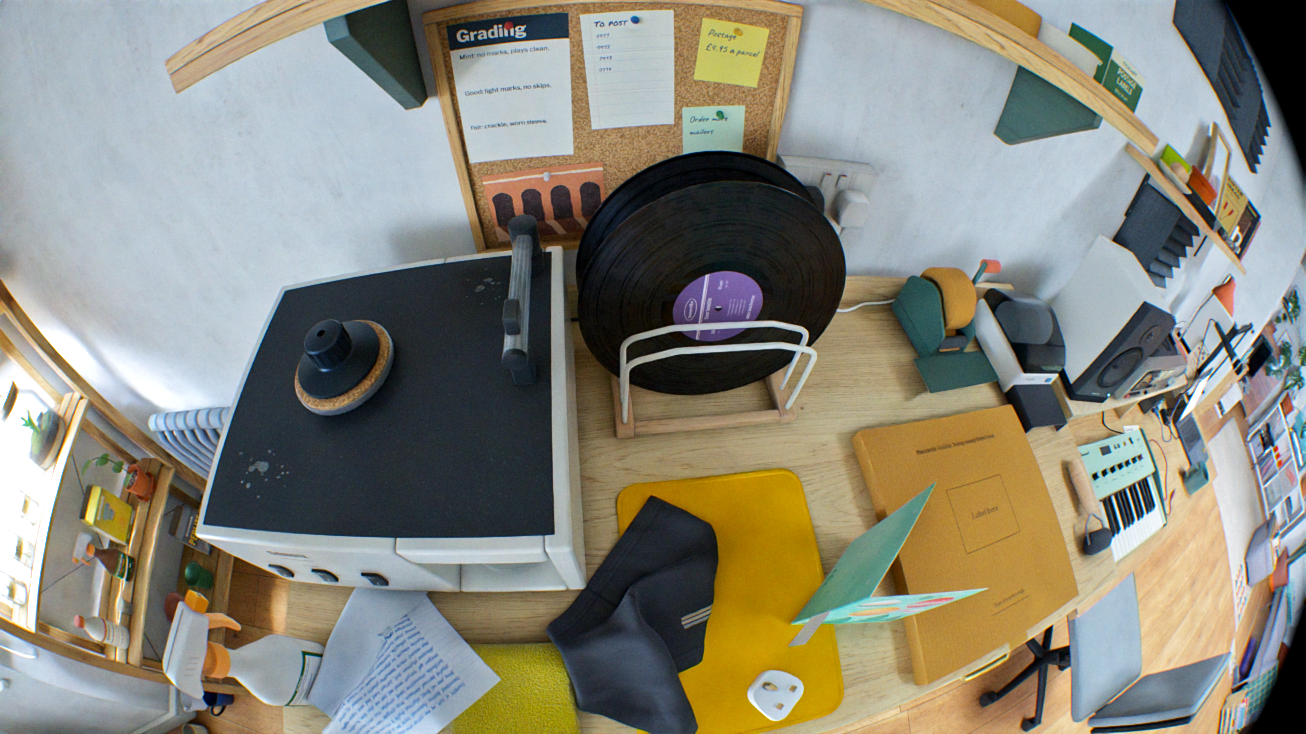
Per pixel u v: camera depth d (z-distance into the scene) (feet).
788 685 1.222
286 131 1.345
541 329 1.378
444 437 1.175
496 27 1.173
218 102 1.127
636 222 1.286
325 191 1.624
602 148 1.621
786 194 1.222
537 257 1.480
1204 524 3.108
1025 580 1.282
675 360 1.774
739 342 1.717
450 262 1.577
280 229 1.727
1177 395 2.322
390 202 1.739
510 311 1.102
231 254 1.767
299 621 1.393
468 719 1.186
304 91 1.230
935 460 1.642
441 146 1.563
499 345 1.347
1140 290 1.257
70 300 1.591
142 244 1.526
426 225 1.870
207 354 2.338
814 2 1.114
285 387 1.281
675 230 1.315
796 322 1.649
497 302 1.449
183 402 2.746
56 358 1.664
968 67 1.198
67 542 1.978
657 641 1.309
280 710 3.266
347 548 1.000
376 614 1.385
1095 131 1.216
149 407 2.745
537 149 1.599
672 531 1.613
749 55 1.296
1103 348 1.597
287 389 1.277
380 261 1.998
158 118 1.048
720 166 1.342
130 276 1.657
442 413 1.217
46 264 1.277
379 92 1.320
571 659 1.266
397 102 1.244
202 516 1.017
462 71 1.291
